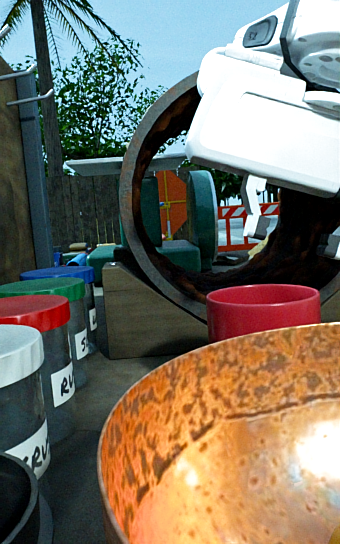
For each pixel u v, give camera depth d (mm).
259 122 348
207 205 1089
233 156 349
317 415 226
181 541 169
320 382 228
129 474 154
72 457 326
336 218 590
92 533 247
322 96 339
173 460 184
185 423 194
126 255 779
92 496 279
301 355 226
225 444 207
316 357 227
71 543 240
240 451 210
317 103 345
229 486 200
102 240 9105
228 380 212
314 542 194
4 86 799
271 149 350
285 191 800
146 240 555
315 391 228
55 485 293
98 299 924
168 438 184
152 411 176
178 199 8348
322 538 196
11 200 785
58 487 291
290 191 781
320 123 352
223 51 359
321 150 351
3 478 167
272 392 223
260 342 219
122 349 532
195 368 199
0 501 169
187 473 188
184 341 534
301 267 617
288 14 352
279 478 212
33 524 134
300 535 196
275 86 346
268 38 369
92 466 312
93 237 9090
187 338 534
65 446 342
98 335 649
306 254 632
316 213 655
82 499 277
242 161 350
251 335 217
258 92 346
